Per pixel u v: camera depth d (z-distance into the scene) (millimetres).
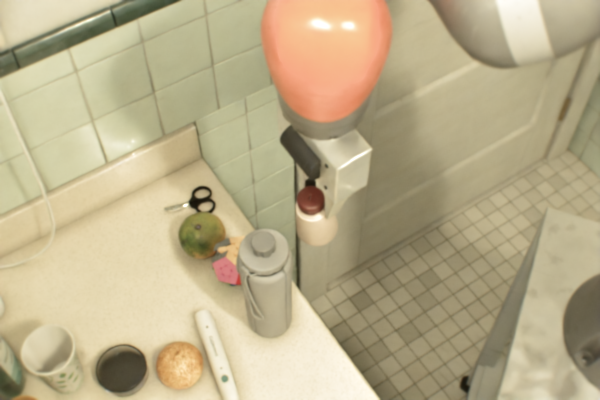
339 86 711
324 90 718
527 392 1126
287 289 1078
